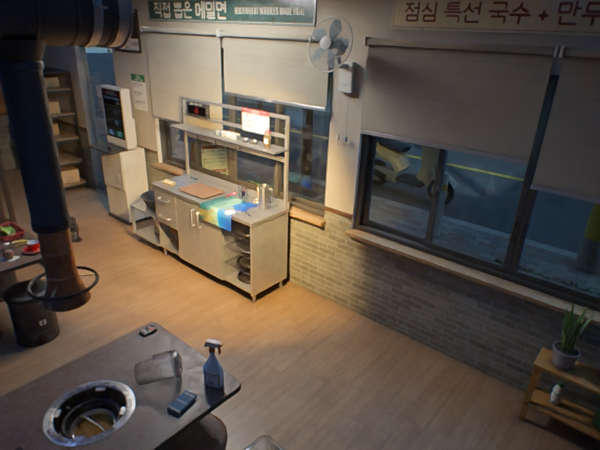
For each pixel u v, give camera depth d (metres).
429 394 3.245
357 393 3.228
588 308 2.898
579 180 2.651
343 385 3.296
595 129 2.529
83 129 6.634
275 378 3.336
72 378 2.276
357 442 2.842
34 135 1.518
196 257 4.585
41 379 2.261
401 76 3.181
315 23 3.545
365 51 3.343
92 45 1.595
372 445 2.826
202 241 4.430
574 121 2.583
